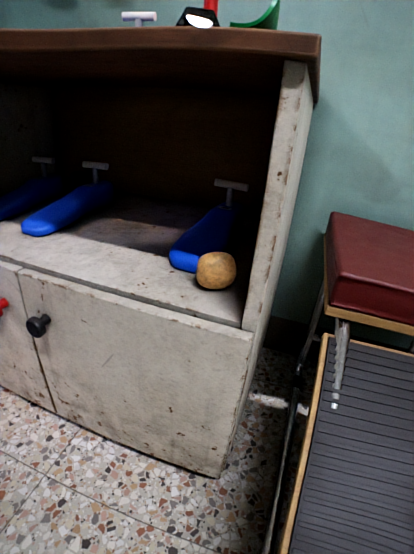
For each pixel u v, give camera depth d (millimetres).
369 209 625
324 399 331
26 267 408
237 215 540
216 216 521
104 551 401
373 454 292
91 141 718
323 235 682
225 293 391
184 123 639
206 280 375
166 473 526
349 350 368
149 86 606
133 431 479
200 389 380
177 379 384
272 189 263
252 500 497
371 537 248
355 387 338
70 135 725
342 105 548
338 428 312
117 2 565
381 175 586
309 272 732
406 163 560
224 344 335
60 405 519
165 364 377
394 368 349
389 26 465
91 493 472
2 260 419
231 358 341
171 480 515
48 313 405
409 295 346
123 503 467
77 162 756
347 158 593
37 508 436
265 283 307
